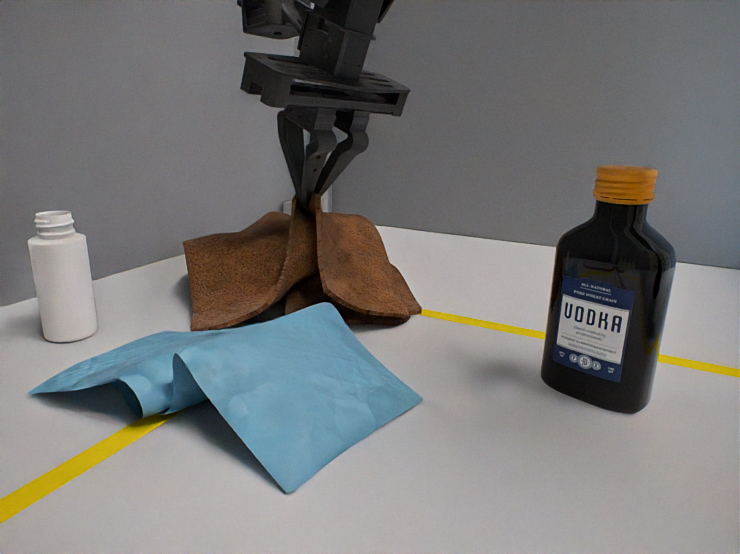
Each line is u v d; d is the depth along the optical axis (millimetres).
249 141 708
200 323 417
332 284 395
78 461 260
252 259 460
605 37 622
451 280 556
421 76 731
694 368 371
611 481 254
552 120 670
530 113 680
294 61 406
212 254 454
